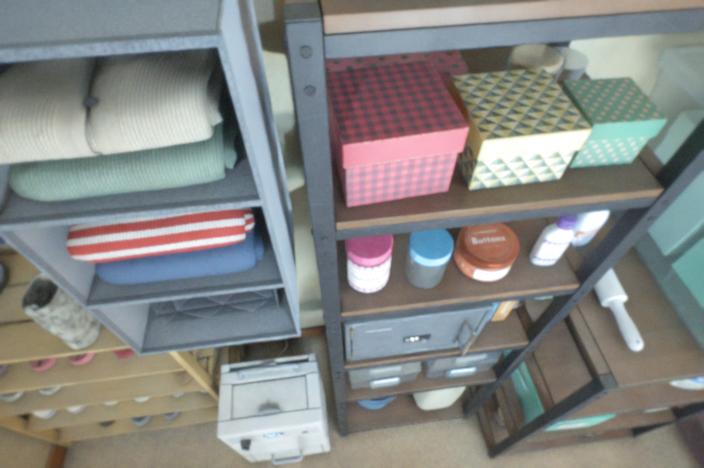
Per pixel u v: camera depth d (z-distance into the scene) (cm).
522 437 123.3
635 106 54.2
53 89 41.5
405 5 32.9
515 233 84.5
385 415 157.8
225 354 148.9
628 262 100.9
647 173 58.1
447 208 54.3
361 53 34.7
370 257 66.5
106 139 39.4
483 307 83.3
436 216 54.5
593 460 153.7
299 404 120.4
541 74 57.0
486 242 75.6
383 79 53.0
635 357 86.6
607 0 33.9
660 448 156.0
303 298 156.3
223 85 55.1
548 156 53.1
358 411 158.8
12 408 120.8
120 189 45.2
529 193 55.9
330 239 54.8
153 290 61.7
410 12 32.6
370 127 47.2
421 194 55.4
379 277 71.9
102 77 43.3
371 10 32.4
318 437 132.7
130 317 73.2
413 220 54.5
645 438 158.1
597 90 56.4
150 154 44.1
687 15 35.8
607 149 56.4
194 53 48.1
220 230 53.6
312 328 176.8
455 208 54.3
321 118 39.1
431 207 54.4
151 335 77.6
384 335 87.6
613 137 54.2
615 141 55.3
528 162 53.5
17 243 47.9
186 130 40.1
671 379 85.2
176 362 110.4
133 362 110.5
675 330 90.2
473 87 55.2
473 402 146.6
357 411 158.8
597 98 55.3
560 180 57.3
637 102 54.7
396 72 53.9
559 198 55.3
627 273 99.1
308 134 40.4
